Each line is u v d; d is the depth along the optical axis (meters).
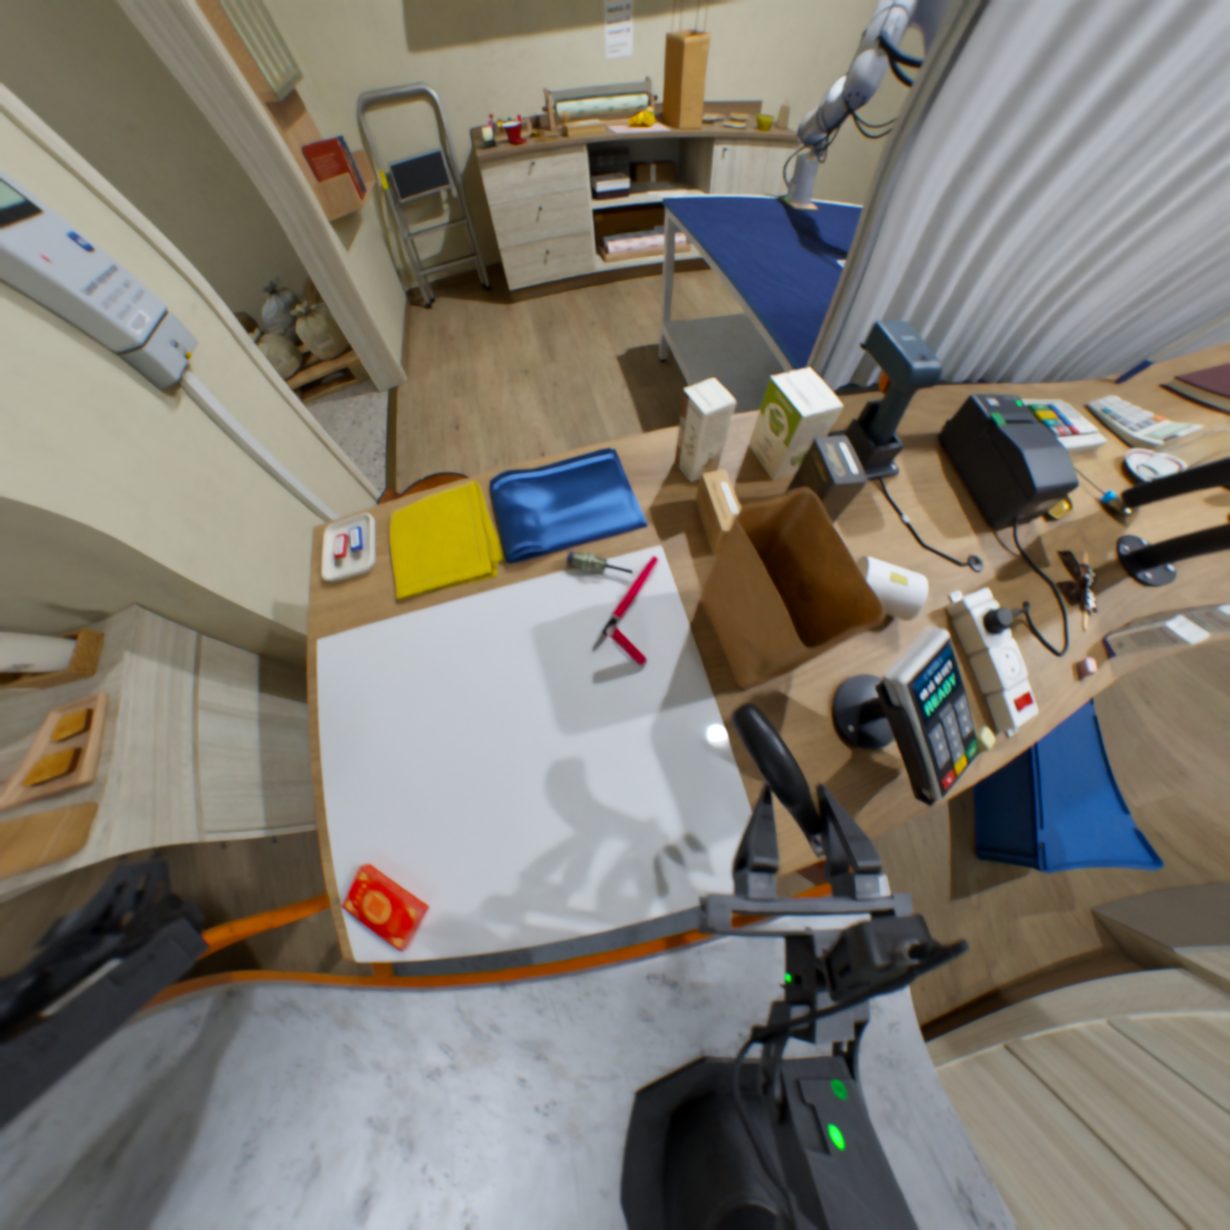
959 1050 0.760
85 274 0.397
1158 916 0.904
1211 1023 0.771
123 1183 0.271
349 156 1.121
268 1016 0.299
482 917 0.379
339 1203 0.253
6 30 1.183
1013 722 0.386
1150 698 1.188
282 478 0.877
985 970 0.917
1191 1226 0.606
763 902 0.228
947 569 0.497
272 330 1.886
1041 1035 0.757
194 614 0.657
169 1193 0.266
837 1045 0.171
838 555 0.321
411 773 0.436
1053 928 0.940
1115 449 0.578
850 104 0.714
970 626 0.439
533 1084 0.280
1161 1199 0.618
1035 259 0.506
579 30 1.276
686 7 1.296
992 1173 0.624
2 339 0.359
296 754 0.932
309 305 1.693
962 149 0.370
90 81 1.218
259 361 0.810
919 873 1.089
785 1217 0.113
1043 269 0.524
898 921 0.147
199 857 1.169
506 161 1.441
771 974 0.318
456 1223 0.245
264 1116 0.272
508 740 0.446
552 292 2.236
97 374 0.413
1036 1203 0.609
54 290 0.379
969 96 0.332
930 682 0.310
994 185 0.406
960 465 0.540
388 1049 0.291
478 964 0.825
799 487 0.501
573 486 0.565
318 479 1.065
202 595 0.618
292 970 1.027
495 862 0.400
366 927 0.372
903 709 0.314
